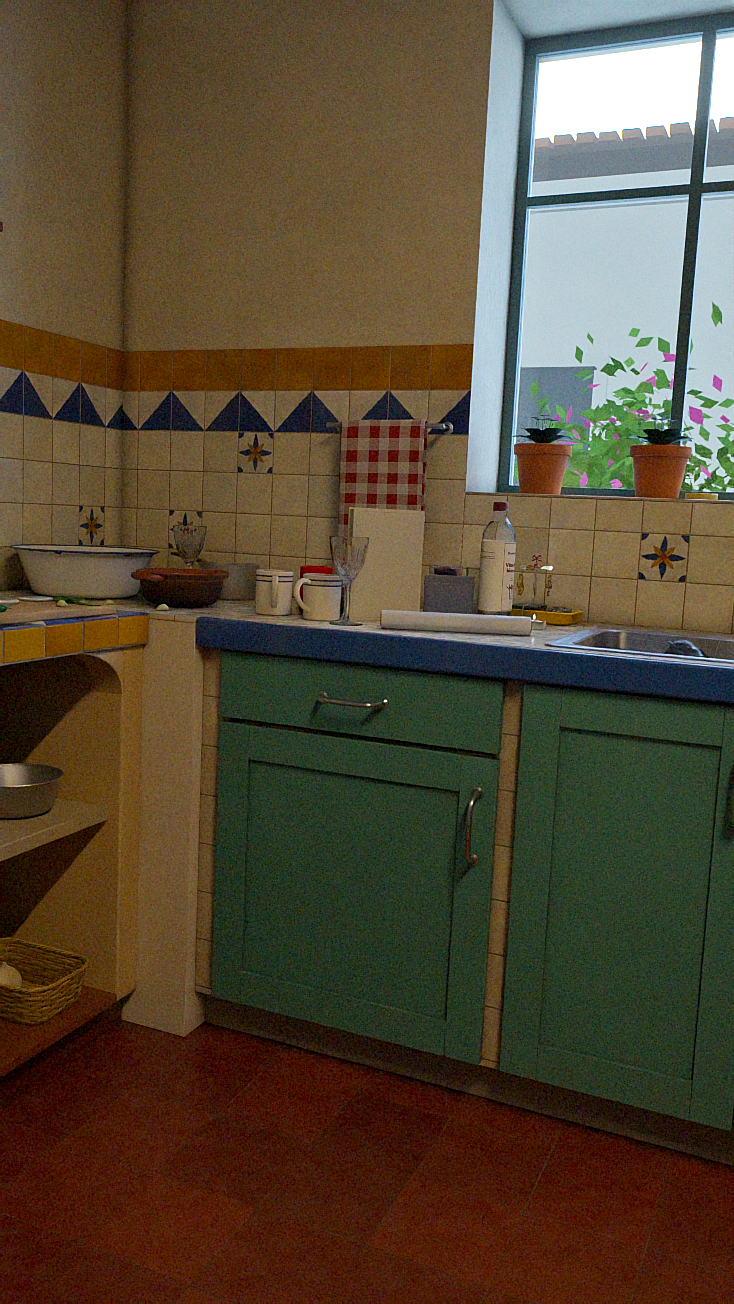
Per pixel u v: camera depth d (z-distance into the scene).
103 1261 1.586
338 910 2.102
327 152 2.593
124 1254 1.603
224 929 2.207
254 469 2.756
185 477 2.843
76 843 2.234
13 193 2.465
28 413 2.572
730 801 1.772
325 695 2.055
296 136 2.621
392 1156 1.876
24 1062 2.036
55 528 2.698
